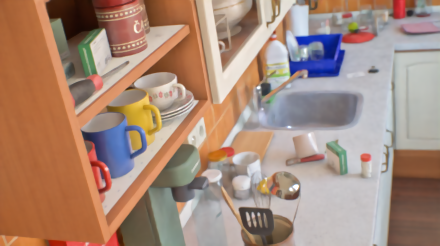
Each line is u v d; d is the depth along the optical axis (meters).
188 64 1.188
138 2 0.999
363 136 2.093
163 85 1.105
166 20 1.158
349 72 2.700
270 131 2.221
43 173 0.788
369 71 2.652
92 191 0.780
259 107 2.443
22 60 0.709
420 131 3.166
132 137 1.024
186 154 1.271
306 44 2.989
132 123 1.011
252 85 2.430
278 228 1.448
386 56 2.820
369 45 3.011
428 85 3.035
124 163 0.947
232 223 1.717
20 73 0.720
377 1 3.479
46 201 0.811
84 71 0.911
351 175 1.860
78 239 0.826
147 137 1.037
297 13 3.045
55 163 0.771
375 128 2.136
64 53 1.043
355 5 3.531
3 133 0.777
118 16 0.969
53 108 0.728
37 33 0.683
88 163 0.771
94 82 0.840
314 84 2.631
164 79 1.180
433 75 3.002
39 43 0.689
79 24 1.226
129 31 0.985
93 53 0.903
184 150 1.291
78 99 0.795
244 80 2.423
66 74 0.921
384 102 2.333
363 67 2.731
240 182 1.812
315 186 1.833
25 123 0.756
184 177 1.239
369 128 2.144
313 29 3.439
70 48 1.113
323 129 2.190
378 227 2.066
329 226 1.629
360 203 1.708
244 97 2.423
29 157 0.782
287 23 3.224
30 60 0.705
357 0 3.514
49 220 0.827
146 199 1.287
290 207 1.747
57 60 0.705
